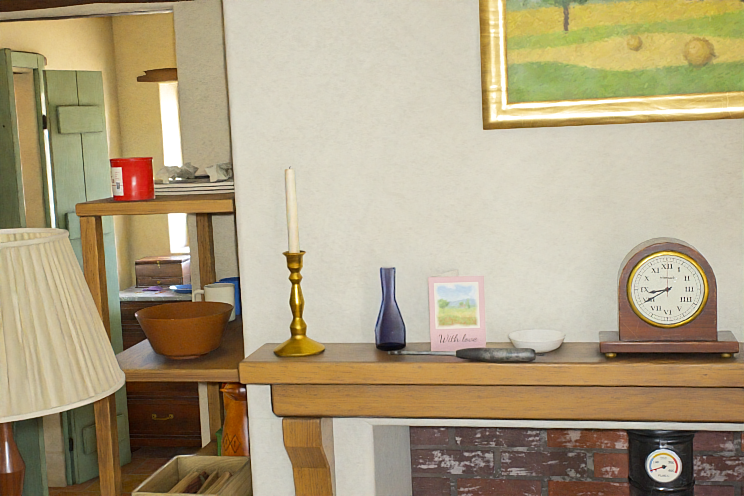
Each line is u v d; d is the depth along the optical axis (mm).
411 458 2616
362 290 2124
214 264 2947
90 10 2952
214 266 2946
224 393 2655
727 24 1921
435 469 2607
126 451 5506
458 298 1988
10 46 4829
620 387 1938
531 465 2561
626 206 2002
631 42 1957
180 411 5534
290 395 2066
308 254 2136
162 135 5906
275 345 2143
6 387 1499
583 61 1978
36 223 5092
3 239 1752
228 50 2117
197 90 2920
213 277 2937
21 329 1524
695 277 1861
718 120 1950
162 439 5567
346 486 2184
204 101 2920
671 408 1925
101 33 5739
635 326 1893
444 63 2034
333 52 2073
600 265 2025
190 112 2932
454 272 2061
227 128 2917
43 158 5063
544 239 2040
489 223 2056
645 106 1958
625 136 1986
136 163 2231
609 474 2526
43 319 1545
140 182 2239
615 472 2522
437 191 2068
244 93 2119
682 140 1967
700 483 2489
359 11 2053
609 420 1959
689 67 1943
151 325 2282
